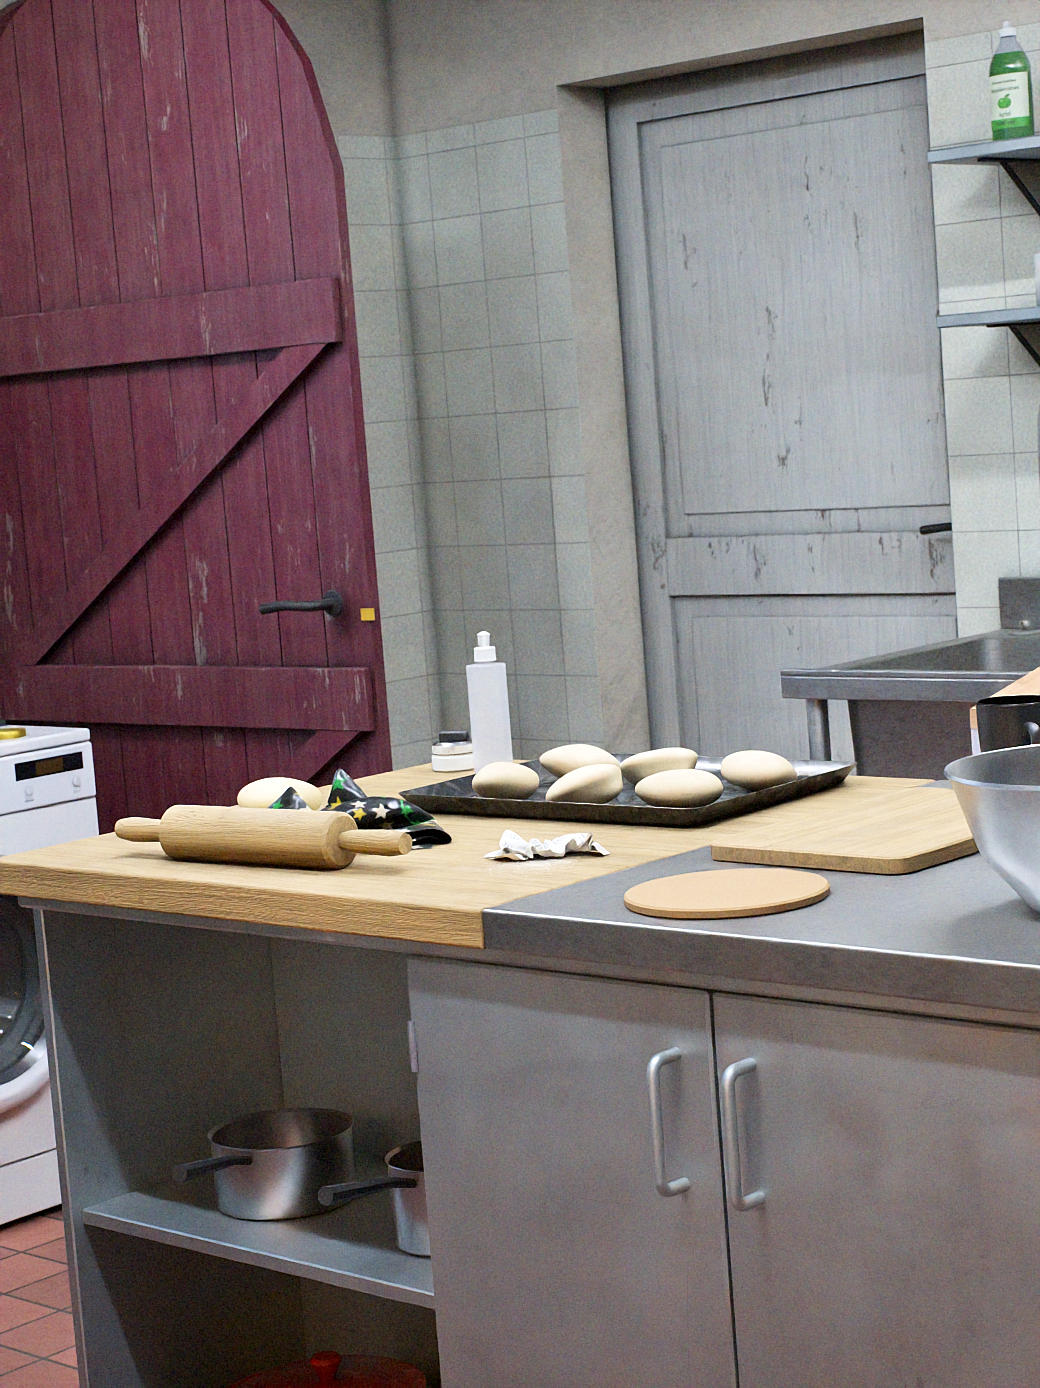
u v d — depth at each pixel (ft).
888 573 18.048
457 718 20.206
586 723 19.318
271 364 14.903
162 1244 10.250
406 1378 9.979
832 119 17.919
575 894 8.165
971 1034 6.966
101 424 16.010
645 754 10.112
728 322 18.718
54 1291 13.889
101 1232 10.025
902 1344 7.258
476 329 19.532
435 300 19.774
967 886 7.817
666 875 8.368
